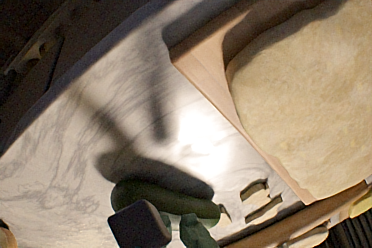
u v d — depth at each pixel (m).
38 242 0.395
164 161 0.288
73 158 0.261
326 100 0.205
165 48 0.197
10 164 0.252
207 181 0.329
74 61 0.250
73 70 0.212
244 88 0.186
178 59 0.187
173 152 0.280
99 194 0.313
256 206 0.408
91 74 0.200
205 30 0.181
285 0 0.164
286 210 0.449
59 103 0.213
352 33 0.161
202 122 0.257
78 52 0.258
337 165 0.290
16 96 0.355
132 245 0.126
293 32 0.163
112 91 0.215
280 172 0.317
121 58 0.196
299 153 0.254
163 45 0.195
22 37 1.015
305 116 0.214
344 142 0.259
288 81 0.186
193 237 0.243
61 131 0.234
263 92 0.189
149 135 0.257
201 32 0.182
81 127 0.235
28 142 0.236
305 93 0.195
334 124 0.231
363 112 0.229
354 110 0.223
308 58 0.176
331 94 0.202
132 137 0.255
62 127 0.231
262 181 0.355
